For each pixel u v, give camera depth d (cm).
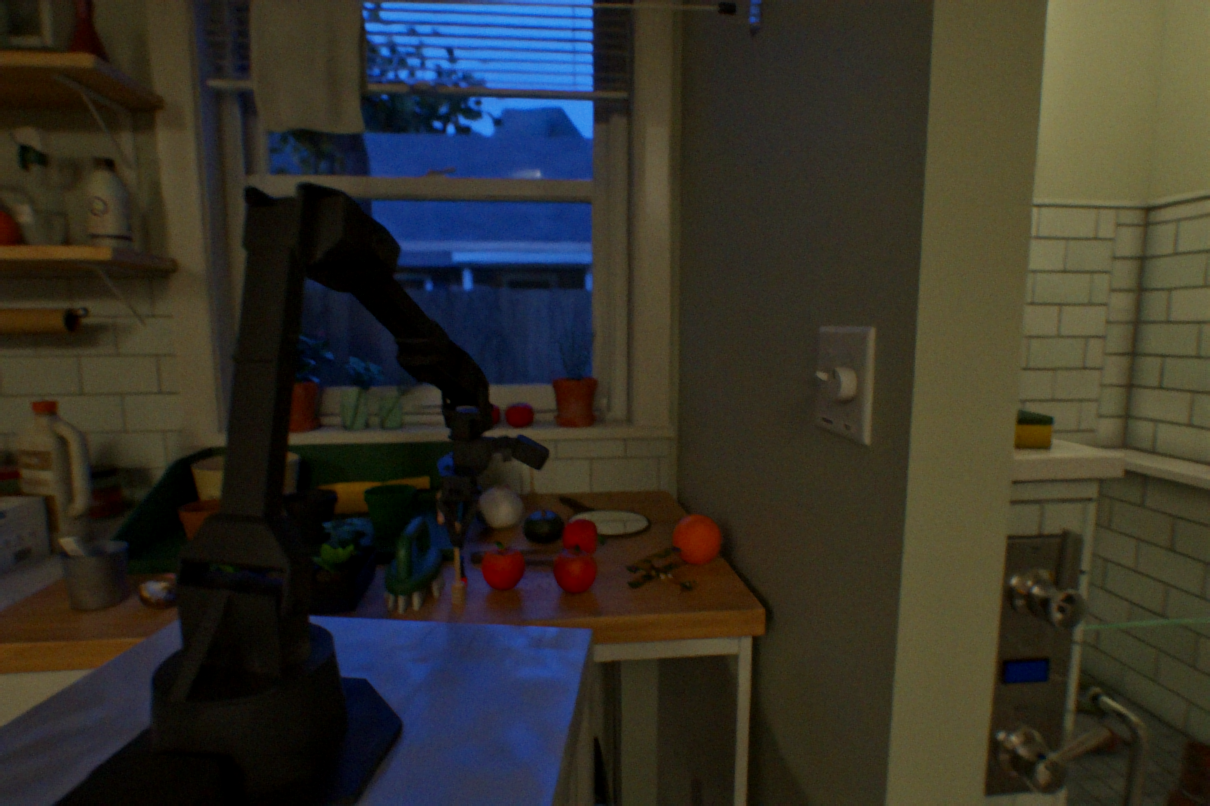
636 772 156.0
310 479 134.5
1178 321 142.9
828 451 70.9
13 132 124.1
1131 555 146.5
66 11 119.7
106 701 56.9
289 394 49.4
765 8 86.7
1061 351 151.6
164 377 132.1
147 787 38.5
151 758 41.2
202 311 130.6
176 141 125.8
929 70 51.4
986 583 57.9
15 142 124.3
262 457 47.6
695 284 127.5
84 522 108.5
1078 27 143.1
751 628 84.8
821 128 70.9
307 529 107.4
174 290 129.2
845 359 65.5
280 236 49.2
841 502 68.1
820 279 72.1
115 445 132.8
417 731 52.7
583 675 61.8
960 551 57.2
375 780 46.9
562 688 59.1
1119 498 149.3
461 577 90.4
